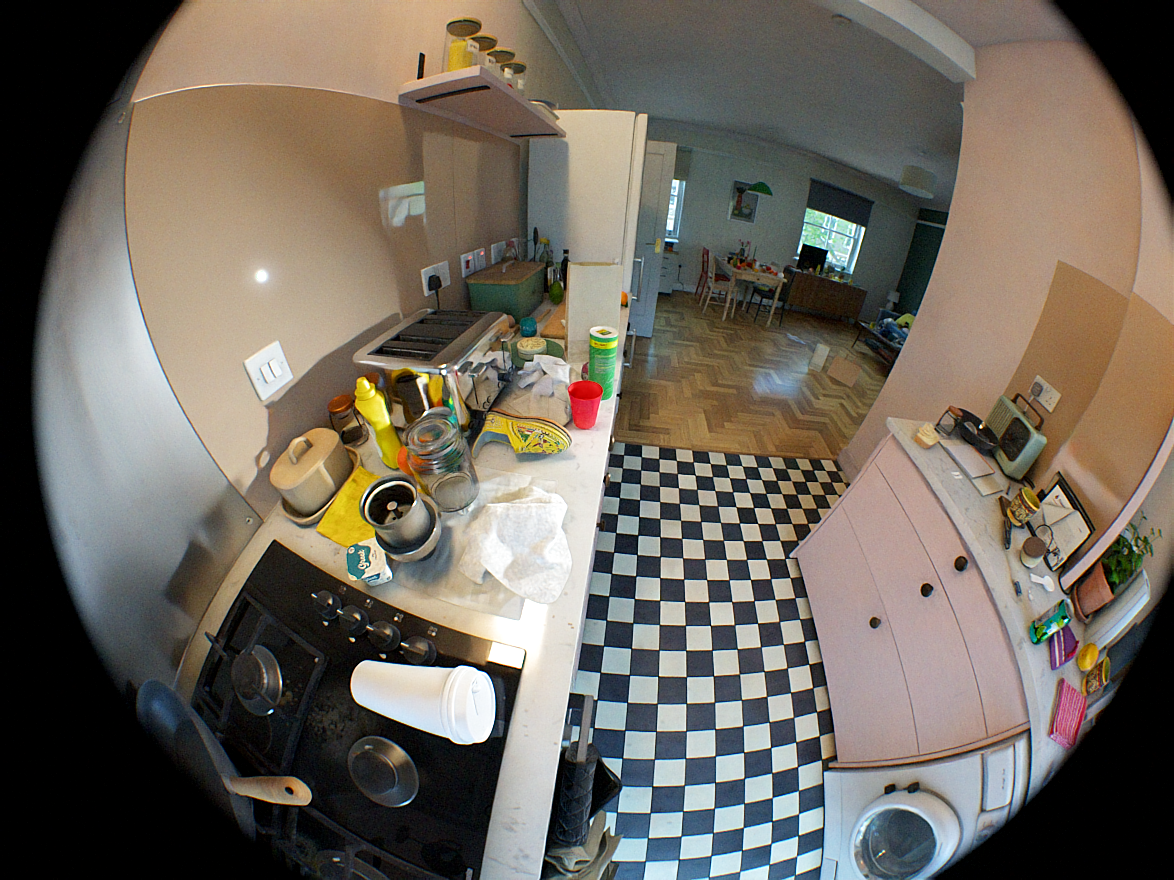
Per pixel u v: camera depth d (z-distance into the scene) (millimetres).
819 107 1990
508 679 263
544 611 353
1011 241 582
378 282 634
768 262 4834
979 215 730
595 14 1177
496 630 319
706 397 2464
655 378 2647
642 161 1271
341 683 189
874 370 3361
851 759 384
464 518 457
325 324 492
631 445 1932
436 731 157
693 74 2026
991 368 773
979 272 803
